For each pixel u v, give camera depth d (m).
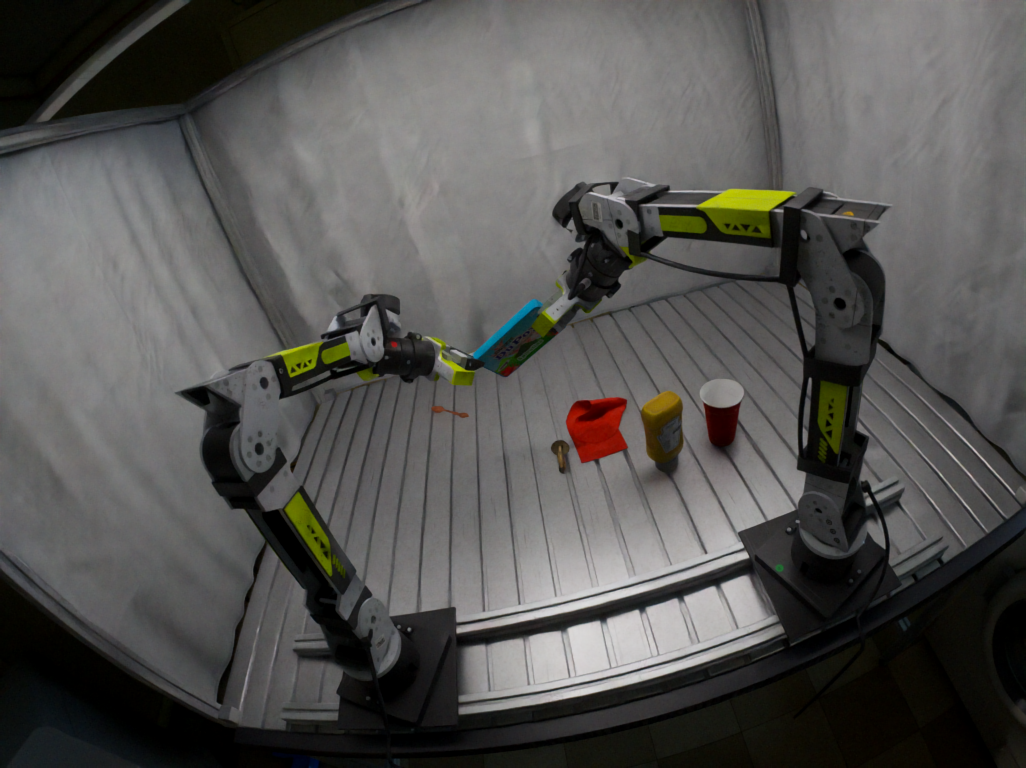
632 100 0.965
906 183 0.625
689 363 1.004
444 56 0.870
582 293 0.585
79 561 0.427
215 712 0.525
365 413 1.211
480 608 0.657
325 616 0.463
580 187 0.518
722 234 0.372
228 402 0.406
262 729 0.532
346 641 0.518
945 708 0.700
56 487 0.418
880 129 0.631
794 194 0.345
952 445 0.583
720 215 0.361
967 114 0.404
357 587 0.485
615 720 0.469
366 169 1.001
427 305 1.224
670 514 0.703
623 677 0.491
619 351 1.120
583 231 0.518
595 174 1.067
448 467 0.945
